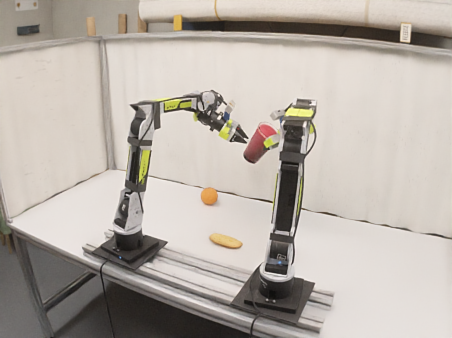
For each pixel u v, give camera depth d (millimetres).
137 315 1952
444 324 902
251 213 1565
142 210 1187
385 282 1108
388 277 1130
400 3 1244
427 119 1250
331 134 1450
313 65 1391
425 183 1313
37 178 1598
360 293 1067
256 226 1465
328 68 1361
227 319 1029
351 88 1347
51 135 1646
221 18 1638
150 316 1949
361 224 1462
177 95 1714
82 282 1898
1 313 1861
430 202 1328
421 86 1223
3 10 2264
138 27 2254
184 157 1801
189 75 1646
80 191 1759
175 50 1642
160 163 1881
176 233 1416
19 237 1493
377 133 1359
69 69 1667
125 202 1190
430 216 1347
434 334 872
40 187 1623
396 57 1227
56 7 2617
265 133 1324
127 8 2318
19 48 1353
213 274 1157
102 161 1980
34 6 2488
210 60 1581
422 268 1159
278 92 1488
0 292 2031
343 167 1464
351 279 1135
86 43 1723
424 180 1313
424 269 1153
